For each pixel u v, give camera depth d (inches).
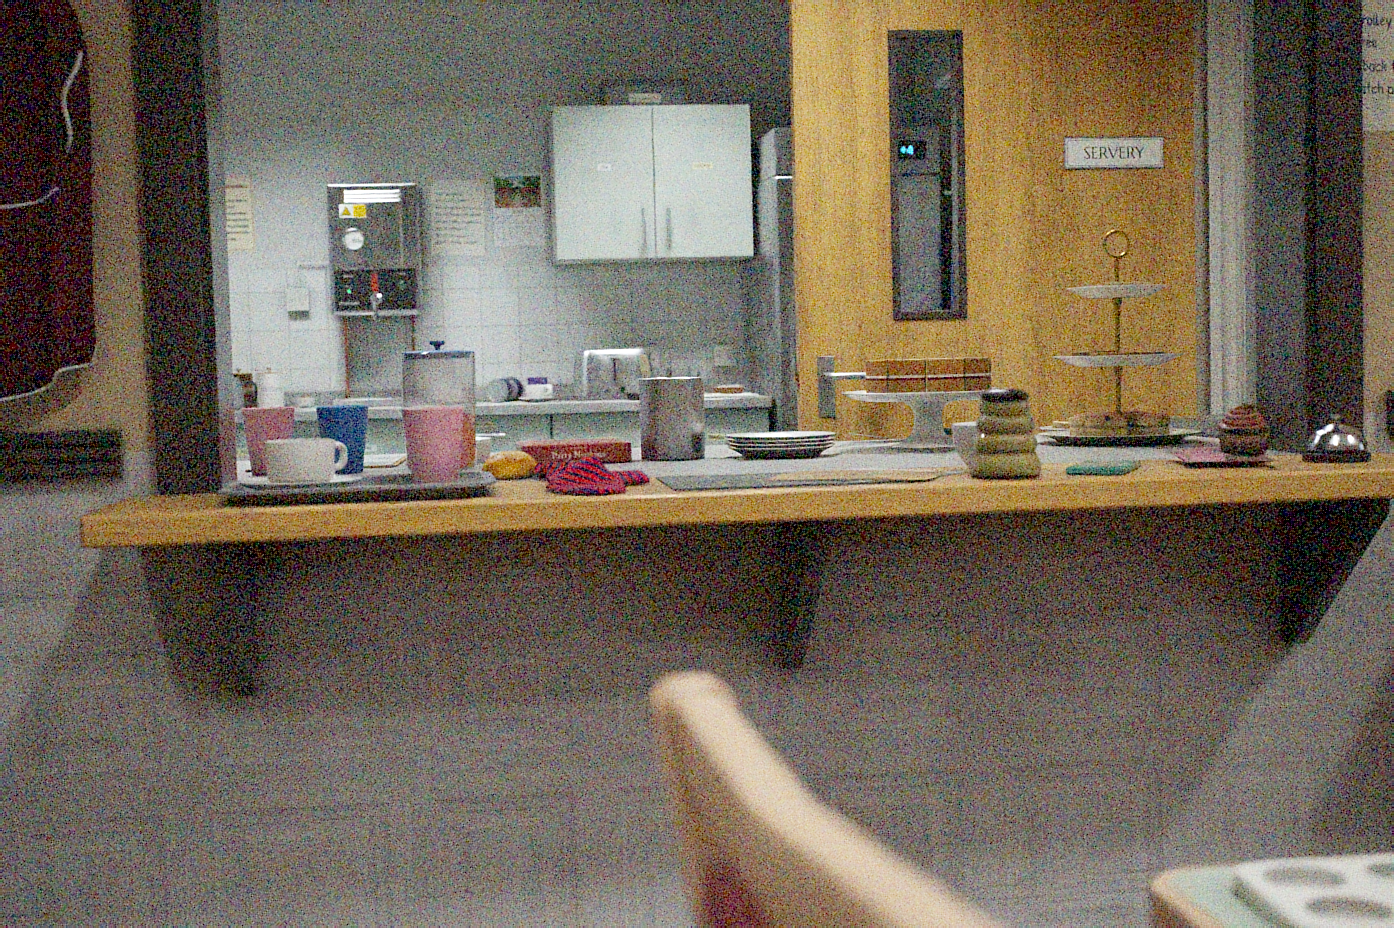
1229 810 96.80
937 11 170.24
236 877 89.92
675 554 91.98
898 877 18.39
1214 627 96.10
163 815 89.27
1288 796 97.21
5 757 88.09
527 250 275.43
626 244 264.80
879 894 17.96
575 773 91.92
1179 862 96.58
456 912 91.50
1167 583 95.61
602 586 91.56
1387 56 95.58
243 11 267.84
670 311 278.87
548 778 91.74
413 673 90.53
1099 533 94.95
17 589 87.72
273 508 77.74
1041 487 82.12
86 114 85.36
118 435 87.13
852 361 171.03
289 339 271.38
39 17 84.33
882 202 170.56
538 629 91.25
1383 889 38.18
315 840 90.34
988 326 172.63
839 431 171.25
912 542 93.61
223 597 81.61
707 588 92.30
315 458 81.85
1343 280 95.15
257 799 89.84
